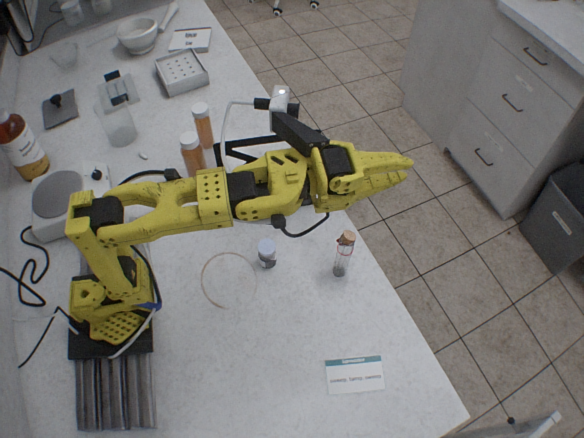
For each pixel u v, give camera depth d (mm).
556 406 1282
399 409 507
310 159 376
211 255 642
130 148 775
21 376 513
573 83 1095
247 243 655
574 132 1297
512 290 1575
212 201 347
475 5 1403
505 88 1398
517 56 1276
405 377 532
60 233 641
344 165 352
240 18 2769
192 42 961
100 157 763
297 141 370
